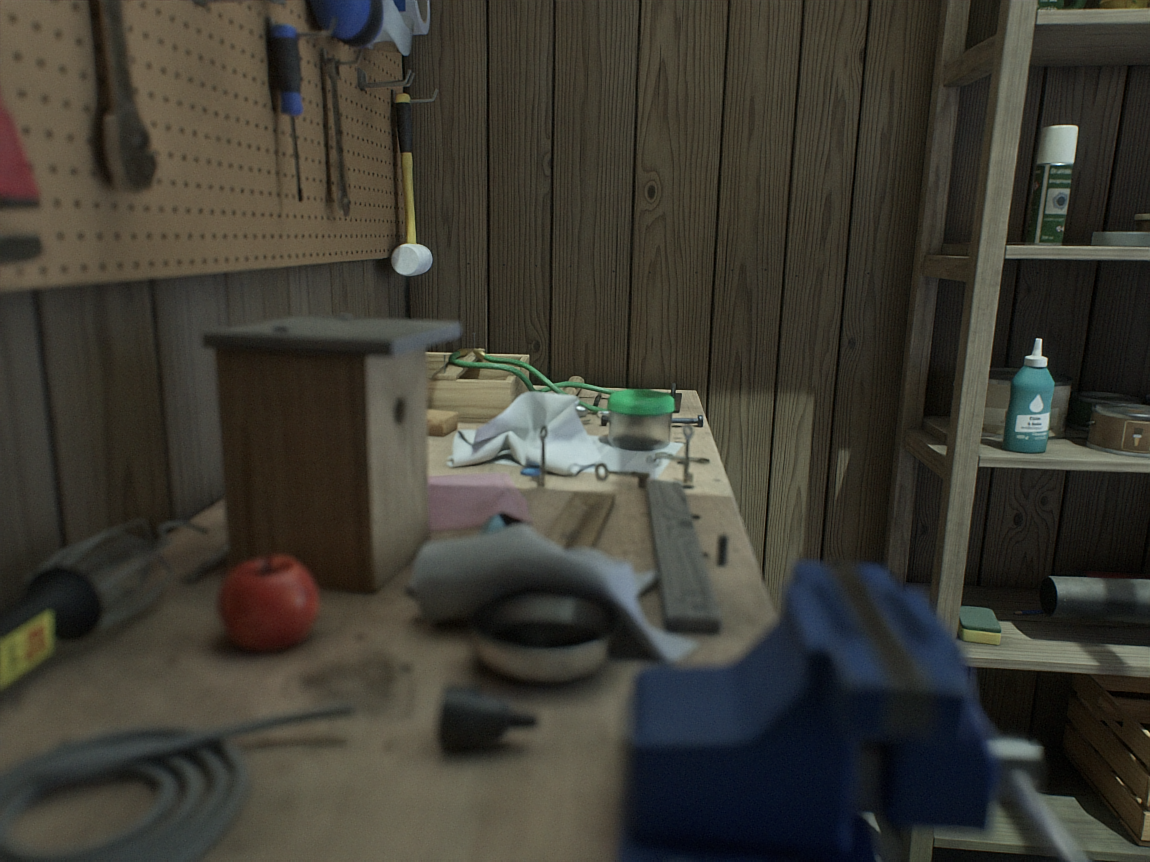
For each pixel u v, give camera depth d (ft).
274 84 3.567
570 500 3.288
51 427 2.423
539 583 2.162
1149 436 4.797
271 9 3.519
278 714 1.884
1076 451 4.942
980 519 6.009
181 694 1.959
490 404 4.746
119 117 2.394
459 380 4.743
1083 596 5.102
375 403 2.432
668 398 4.210
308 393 2.421
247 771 1.662
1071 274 5.627
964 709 1.225
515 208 5.825
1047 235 4.705
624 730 1.472
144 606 2.407
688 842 1.425
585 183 5.749
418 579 2.262
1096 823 5.494
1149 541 5.952
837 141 5.572
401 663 2.111
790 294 5.797
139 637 2.226
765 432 6.007
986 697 6.285
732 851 1.422
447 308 6.002
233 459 2.517
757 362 5.909
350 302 4.829
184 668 2.074
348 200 4.233
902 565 5.971
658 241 5.789
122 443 2.737
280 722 1.762
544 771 1.699
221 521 3.108
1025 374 4.813
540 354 6.021
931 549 6.082
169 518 3.028
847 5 5.401
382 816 1.563
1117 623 5.543
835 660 1.303
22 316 2.287
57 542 2.455
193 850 1.444
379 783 1.655
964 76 4.980
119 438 2.720
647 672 1.609
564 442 3.895
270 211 3.565
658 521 3.034
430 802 1.603
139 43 2.621
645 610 2.432
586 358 5.996
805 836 1.402
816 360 5.876
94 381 2.587
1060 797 5.737
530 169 5.763
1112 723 5.593
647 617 2.388
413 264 5.239
